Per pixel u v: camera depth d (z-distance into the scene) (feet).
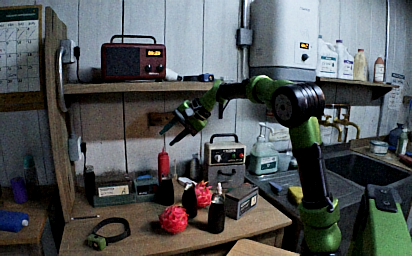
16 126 3.249
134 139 3.962
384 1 5.424
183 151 4.311
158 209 3.237
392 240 0.419
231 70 4.293
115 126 3.810
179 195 3.653
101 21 3.381
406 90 6.566
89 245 2.368
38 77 3.200
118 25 3.483
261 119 4.736
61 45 2.791
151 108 3.951
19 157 3.351
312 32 3.686
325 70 4.432
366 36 5.373
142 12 3.558
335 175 4.242
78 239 2.475
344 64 4.634
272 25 3.632
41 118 3.372
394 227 0.461
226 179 3.840
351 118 5.725
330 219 1.287
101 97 3.637
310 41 3.707
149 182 3.491
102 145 3.798
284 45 3.582
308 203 1.357
